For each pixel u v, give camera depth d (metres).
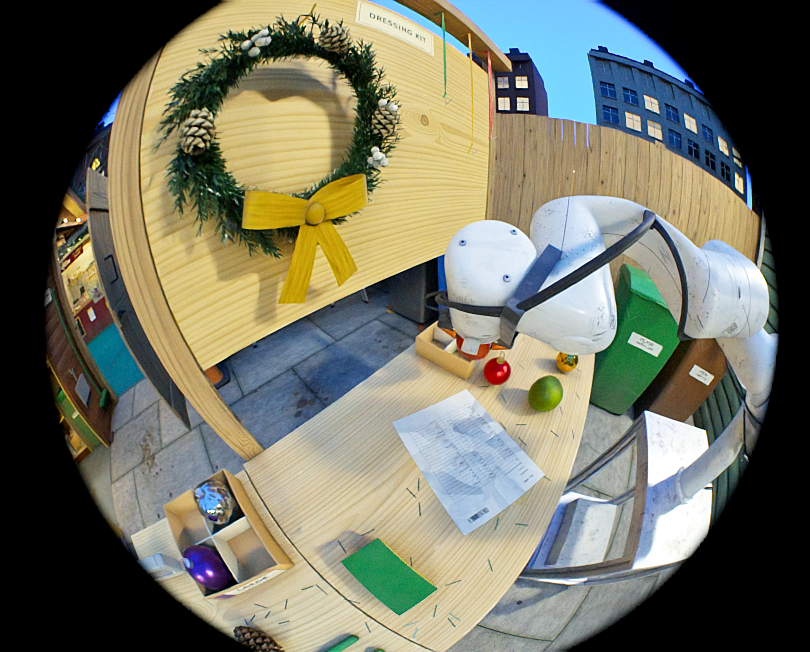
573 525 0.479
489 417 0.398
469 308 0.160
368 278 0.403
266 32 0.050
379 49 0.195
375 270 0.409
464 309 0.164
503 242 0.153
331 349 1.806
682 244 0.088
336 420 0.395
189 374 0.194
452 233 0.562
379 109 0.209
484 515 0.243
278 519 0.217
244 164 0.177
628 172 0.907
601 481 0.760
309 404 1.339
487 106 0.469
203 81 0.056
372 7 0.118
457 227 0.570
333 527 0.226
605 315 0.122
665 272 0.121
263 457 0.307
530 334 0.168
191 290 0.181
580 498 0.571
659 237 0.112
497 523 0.228
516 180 1.566
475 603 0.119
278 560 0.137
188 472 0.717
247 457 0.292
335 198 0.213
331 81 0.190
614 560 0.133
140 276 0.118
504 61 0.335
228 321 0.233
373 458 0.334
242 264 0.226
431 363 0.529
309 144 0.225
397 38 0.195
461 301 0.174
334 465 0.317
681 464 0.197
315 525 0.223
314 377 1.542
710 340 0.459
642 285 0.787
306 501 0.255
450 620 0.097
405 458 0.336
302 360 1.685
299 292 0.240
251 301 0.252
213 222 0.178
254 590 0.091
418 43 0.225
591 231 0.141
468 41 0.263
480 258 0.153
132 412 0.839
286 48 0.093
